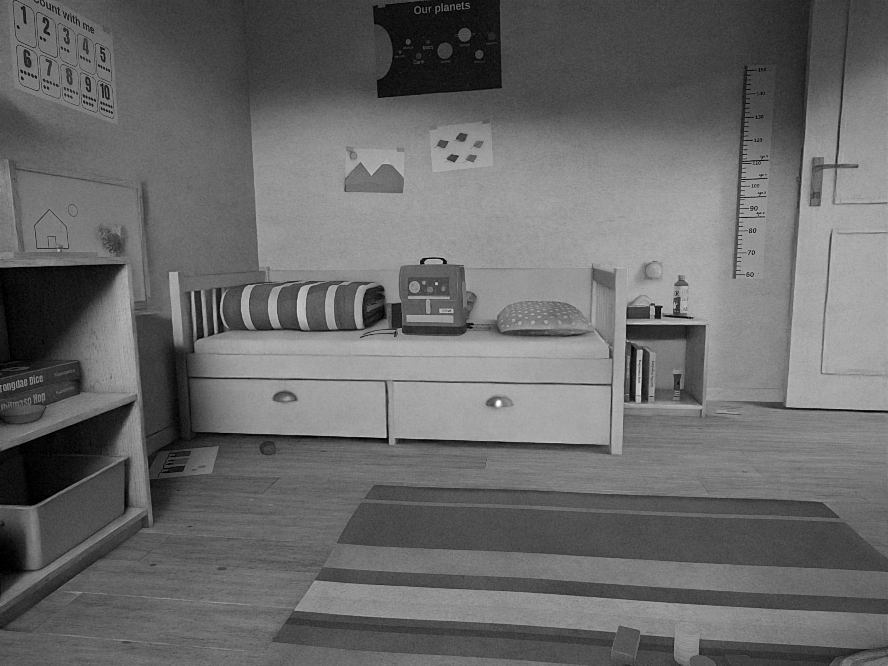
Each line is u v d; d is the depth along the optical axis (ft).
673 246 9.280
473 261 9.743
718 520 5.252
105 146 6.544
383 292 9.783
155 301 7.440
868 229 8.330
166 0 7.613
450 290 7.498
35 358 5.206
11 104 5.355
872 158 8.214
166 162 7.642
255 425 7.634
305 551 4.847
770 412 8.755
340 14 9.486
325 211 9.968
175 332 7.579
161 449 7.442
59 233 5.859
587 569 4.481
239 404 7.624
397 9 9.350
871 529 5.093
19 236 5.377
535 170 9.407
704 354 8.365
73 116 6.083
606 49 9.016
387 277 9.739
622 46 8.979
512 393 7.110
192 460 7.019
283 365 7.473
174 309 7.536
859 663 1.279
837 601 4.033
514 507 5.581
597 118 9.171
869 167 8.236
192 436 7.804
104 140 6.528
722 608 3.965
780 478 6.248
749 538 4.920
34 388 4.614
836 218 8.402
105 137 6.543
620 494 5.834
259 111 9.886
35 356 5.203
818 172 8.347
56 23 5.848
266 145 9.950
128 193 6.860
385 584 4.309
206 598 4.200
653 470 6.522
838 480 6.174
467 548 4.821
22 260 3.943
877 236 8.336
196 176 8.330
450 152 9.545
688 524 5.180
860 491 5.888
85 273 5.024
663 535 4.985
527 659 3.502
